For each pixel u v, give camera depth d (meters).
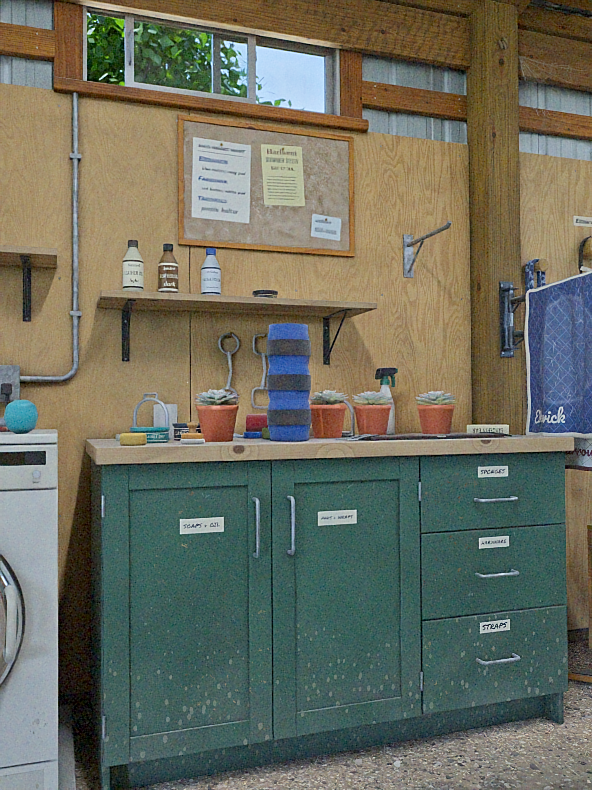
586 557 2.848
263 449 1.777
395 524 1.916
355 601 1.874
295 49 2.548
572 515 2.830
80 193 2.245
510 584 2.026
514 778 1.797
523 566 2.041
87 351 2.243
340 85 2.563
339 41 2.522
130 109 2.300
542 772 1.826
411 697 1.915
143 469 1.698
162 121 2.333
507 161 2.619
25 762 1.556
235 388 2.395
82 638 2.221
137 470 1.693
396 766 1.859
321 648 1.841
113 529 1.673
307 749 1.908
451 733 2.052
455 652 1.964
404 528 1.918
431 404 2.254
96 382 2.250
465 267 2.693
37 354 2.194
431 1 2.689
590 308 2.089
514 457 2.039
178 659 1.722
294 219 2.466
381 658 1.895
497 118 2.608
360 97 2.585
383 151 2.591
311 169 2.490
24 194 2.191
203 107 2.347
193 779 1.805
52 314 2.211
